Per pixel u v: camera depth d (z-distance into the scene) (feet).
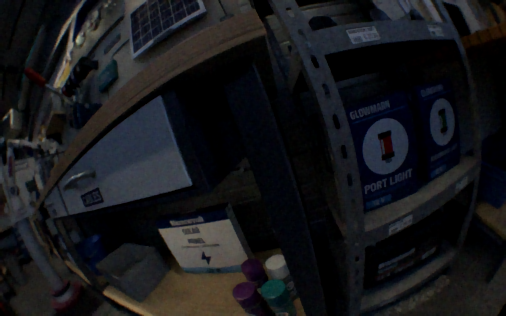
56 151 2.919
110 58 2.121
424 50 0.936
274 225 0.608
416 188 0.877
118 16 1.850
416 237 0.984
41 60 4.805
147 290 1.807
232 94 0.550
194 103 0.625
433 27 0.493
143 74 0.484
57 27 3.883
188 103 0.579
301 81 1.948
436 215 0.963
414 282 0.875
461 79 1.280
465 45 0.443
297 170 2.939
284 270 1.318
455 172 0.710
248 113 0.552
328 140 0.855
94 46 2.088
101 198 0.692
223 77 0.544
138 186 0.604
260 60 0.593
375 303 0.971
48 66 3.694
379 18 0.723
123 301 1.550
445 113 0.736
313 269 0.620
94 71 2.248
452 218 1.355
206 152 0.609
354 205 1.188
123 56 2.062
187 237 2.155
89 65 2.016
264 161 0.571
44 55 4.583
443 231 0.891
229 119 1.007
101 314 1.445
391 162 0.918
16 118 4.403
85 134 0.606
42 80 0.691
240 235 2.097
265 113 0.542
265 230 3.255
